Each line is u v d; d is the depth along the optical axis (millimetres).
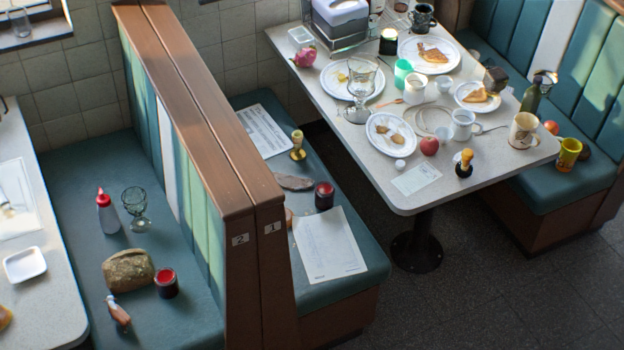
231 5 2881
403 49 2915
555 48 3061
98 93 2867
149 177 2798
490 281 3075
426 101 2725
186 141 2106
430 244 3168
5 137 2513
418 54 2896
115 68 2825
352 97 2698
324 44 2950
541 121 3104
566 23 2965
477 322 2930
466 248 3191
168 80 2294
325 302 2500
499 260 3152
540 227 2931
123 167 2830
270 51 3141
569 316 2966
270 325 2417
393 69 2844
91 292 2426
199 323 2359
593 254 3193
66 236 2587
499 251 3186
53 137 2909
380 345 2842
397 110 2684
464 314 2954
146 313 2378
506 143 2582
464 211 3340
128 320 2280
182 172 2298
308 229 2645
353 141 2561
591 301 3020
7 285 2094
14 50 2555
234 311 2253
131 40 2433
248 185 1995
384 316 2934
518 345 2864
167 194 2659
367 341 2852
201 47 2953
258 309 2312
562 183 2853
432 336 2878
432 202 2381
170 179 2521
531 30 3165
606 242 3244
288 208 2683
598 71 2879
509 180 2935
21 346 1960
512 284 3066
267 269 2181
